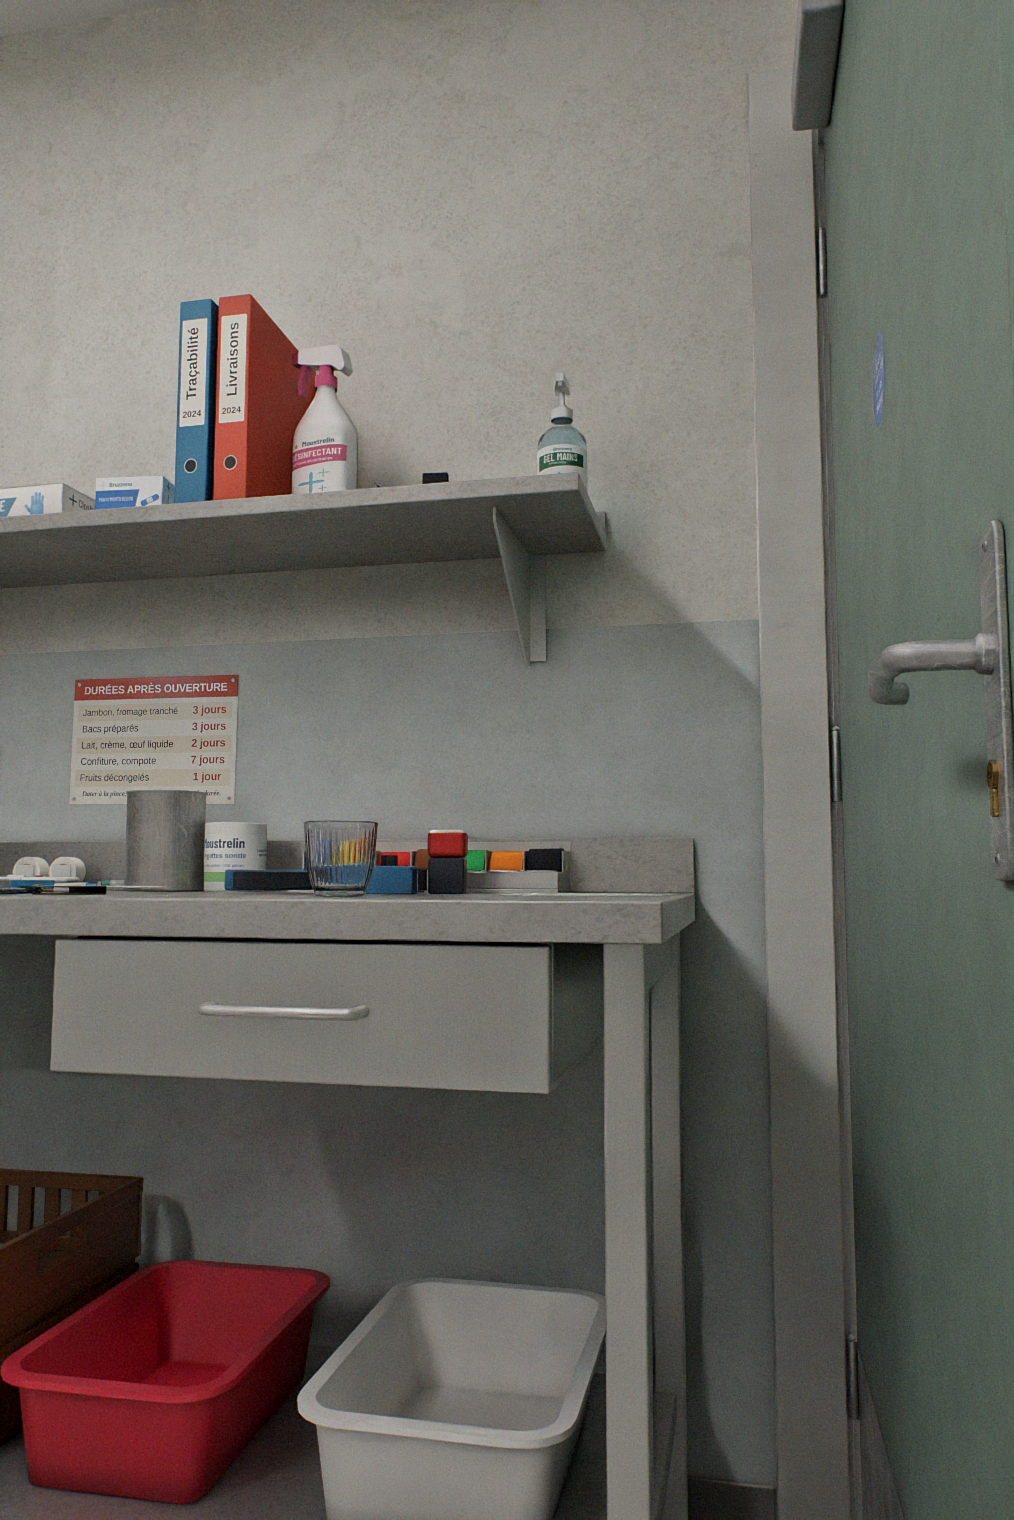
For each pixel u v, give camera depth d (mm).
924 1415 966
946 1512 869
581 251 1765
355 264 1849
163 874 1650
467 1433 1119
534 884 1548
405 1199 1679
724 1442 1548
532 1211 1636
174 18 1974
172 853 1658
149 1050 1154
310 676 1795
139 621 1873
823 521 1640
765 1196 1568
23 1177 1689
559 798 1687
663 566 1687
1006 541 628
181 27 1969
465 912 1082
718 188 1725
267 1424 1405
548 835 1685
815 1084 1556
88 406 1935
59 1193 1680
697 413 1698
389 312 1827
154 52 1977
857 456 1327
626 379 1728
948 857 813
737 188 1719
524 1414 1425
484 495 1464
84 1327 1412
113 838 1844
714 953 1615
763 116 1708
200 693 1834
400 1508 1153
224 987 1142
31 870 1778
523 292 1779
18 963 1860
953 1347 828
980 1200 727
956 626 769
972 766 727
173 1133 1771
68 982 1181
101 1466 1239
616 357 1735
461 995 1087
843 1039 1605
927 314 857
